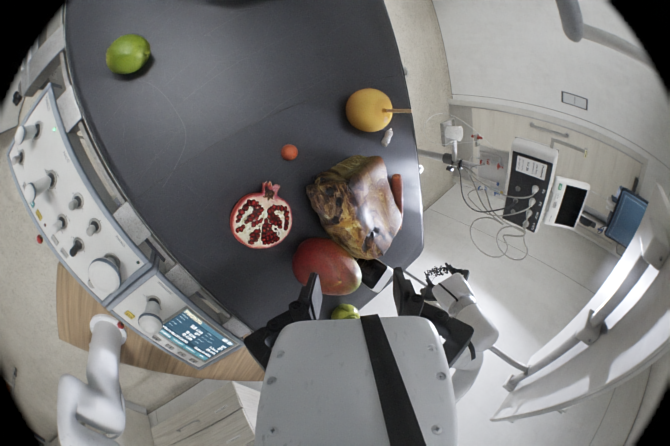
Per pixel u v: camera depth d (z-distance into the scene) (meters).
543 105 1.054
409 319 0.125
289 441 0.062
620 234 0.285
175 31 0.153
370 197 0.376
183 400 1.280
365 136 0.423
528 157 0.504
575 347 0.241
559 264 1.230
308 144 0.363
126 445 0.596
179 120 0.227
